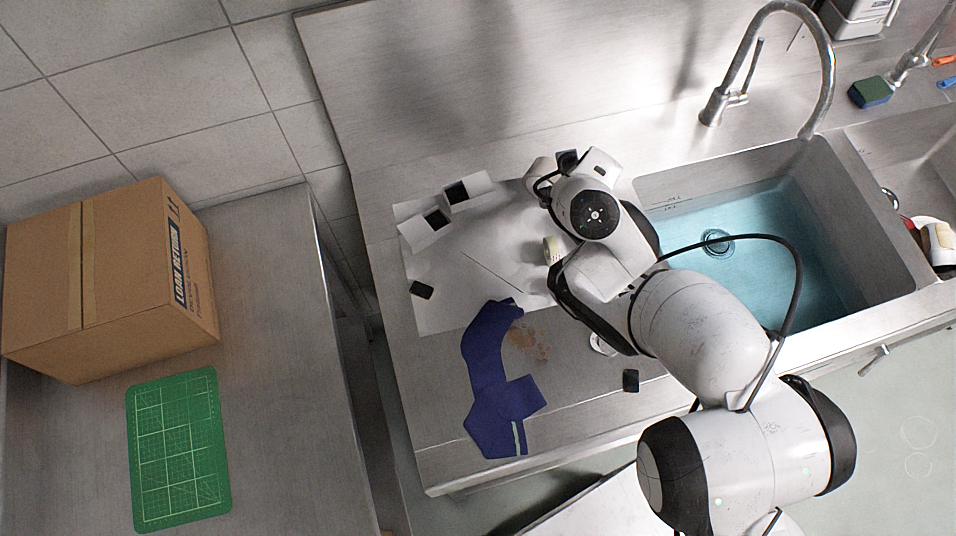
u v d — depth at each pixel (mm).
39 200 1009
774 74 1326
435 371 1036
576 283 833
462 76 1055
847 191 1244
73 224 938
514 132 1252
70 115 871
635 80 1207
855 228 1248
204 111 962
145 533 907
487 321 1067
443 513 1778
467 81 1070
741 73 1287
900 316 1081
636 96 1259
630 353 700
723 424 521
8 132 854
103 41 780
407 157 1221
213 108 963
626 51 1118
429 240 1127
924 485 1794
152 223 938
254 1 809
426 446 979
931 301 1094
